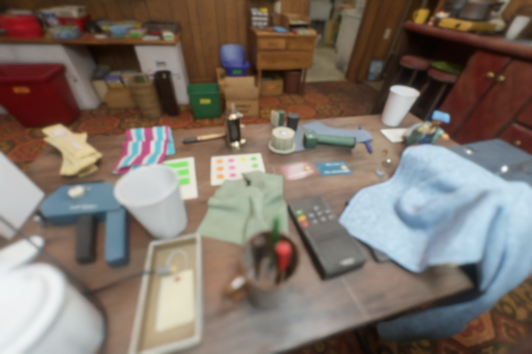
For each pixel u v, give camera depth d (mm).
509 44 1243
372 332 896
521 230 330
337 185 513
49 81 1705
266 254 349
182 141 614
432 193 442
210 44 2591
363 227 404
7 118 1982
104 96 2140
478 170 434
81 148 491
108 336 275
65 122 1918
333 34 5307
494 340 899
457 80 1568
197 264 323
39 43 1774
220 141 625
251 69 2911
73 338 225
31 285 198
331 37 5265
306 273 351
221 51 2636
